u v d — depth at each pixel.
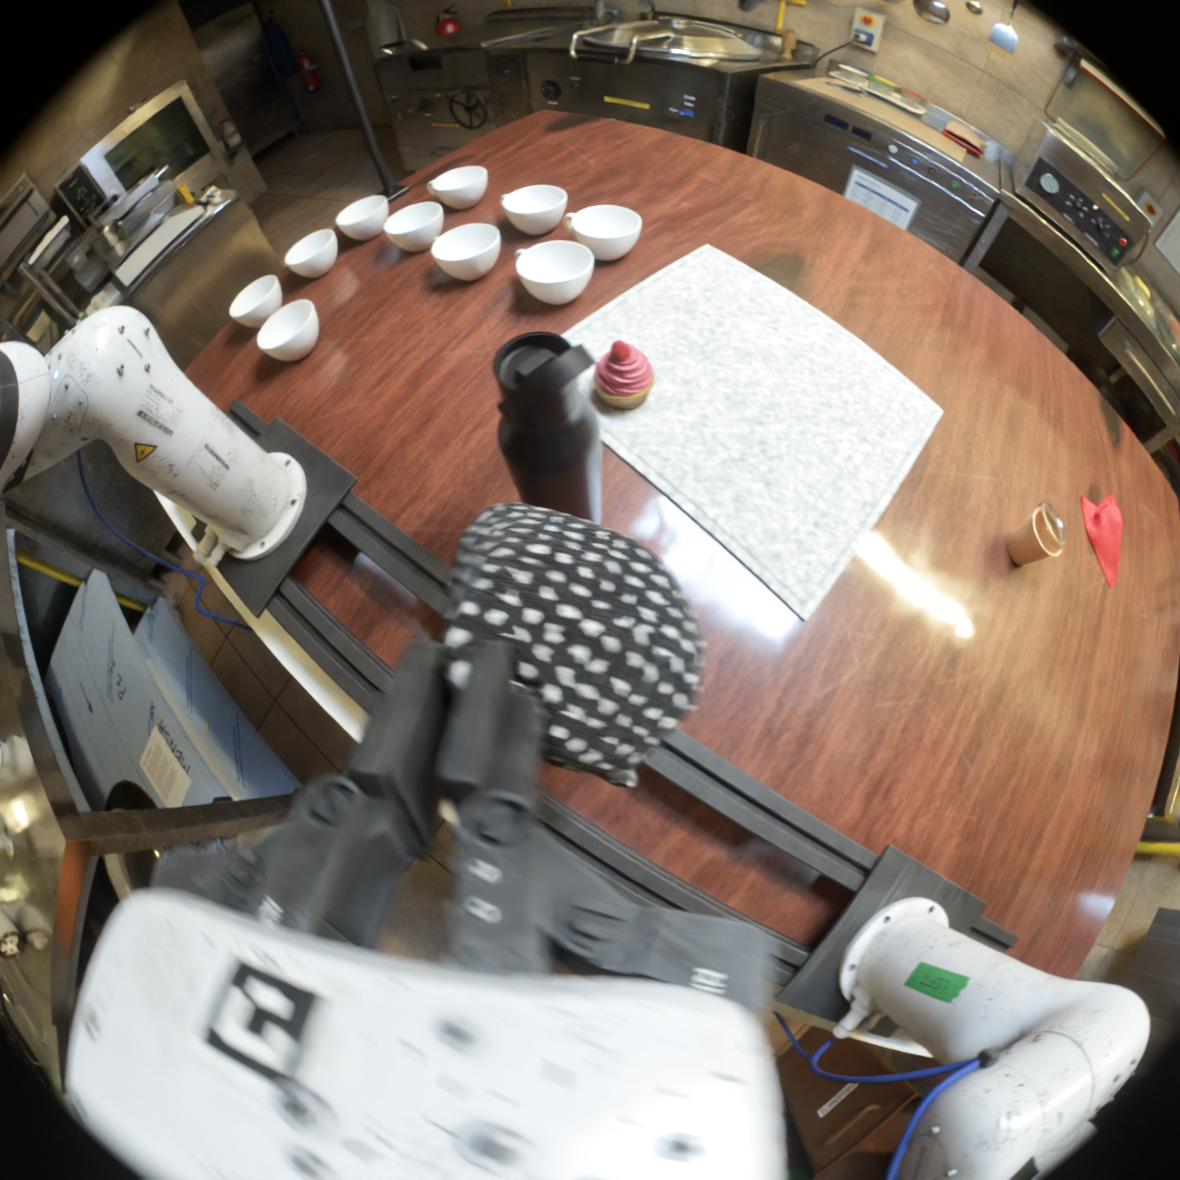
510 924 0.056
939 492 0.482
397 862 0.080
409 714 0.089
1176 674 0.387
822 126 0.814
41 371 0.123
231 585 0.432
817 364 0.525
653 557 0.158
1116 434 0.512
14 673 0.380
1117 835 0.340
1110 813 0.353
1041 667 0.421
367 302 0.589
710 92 0.837
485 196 0.656
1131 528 0.461
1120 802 0.354
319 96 2.087
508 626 0.115
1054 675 0.416
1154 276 0.539
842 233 0.615
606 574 0.142
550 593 0.126
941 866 0.374
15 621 0.442
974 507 0.476
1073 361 1.121
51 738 0.408
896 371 0.524
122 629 0.850
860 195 0.960
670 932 0.061
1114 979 0.361
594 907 0.062
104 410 0.191
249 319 0.551
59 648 0.824
